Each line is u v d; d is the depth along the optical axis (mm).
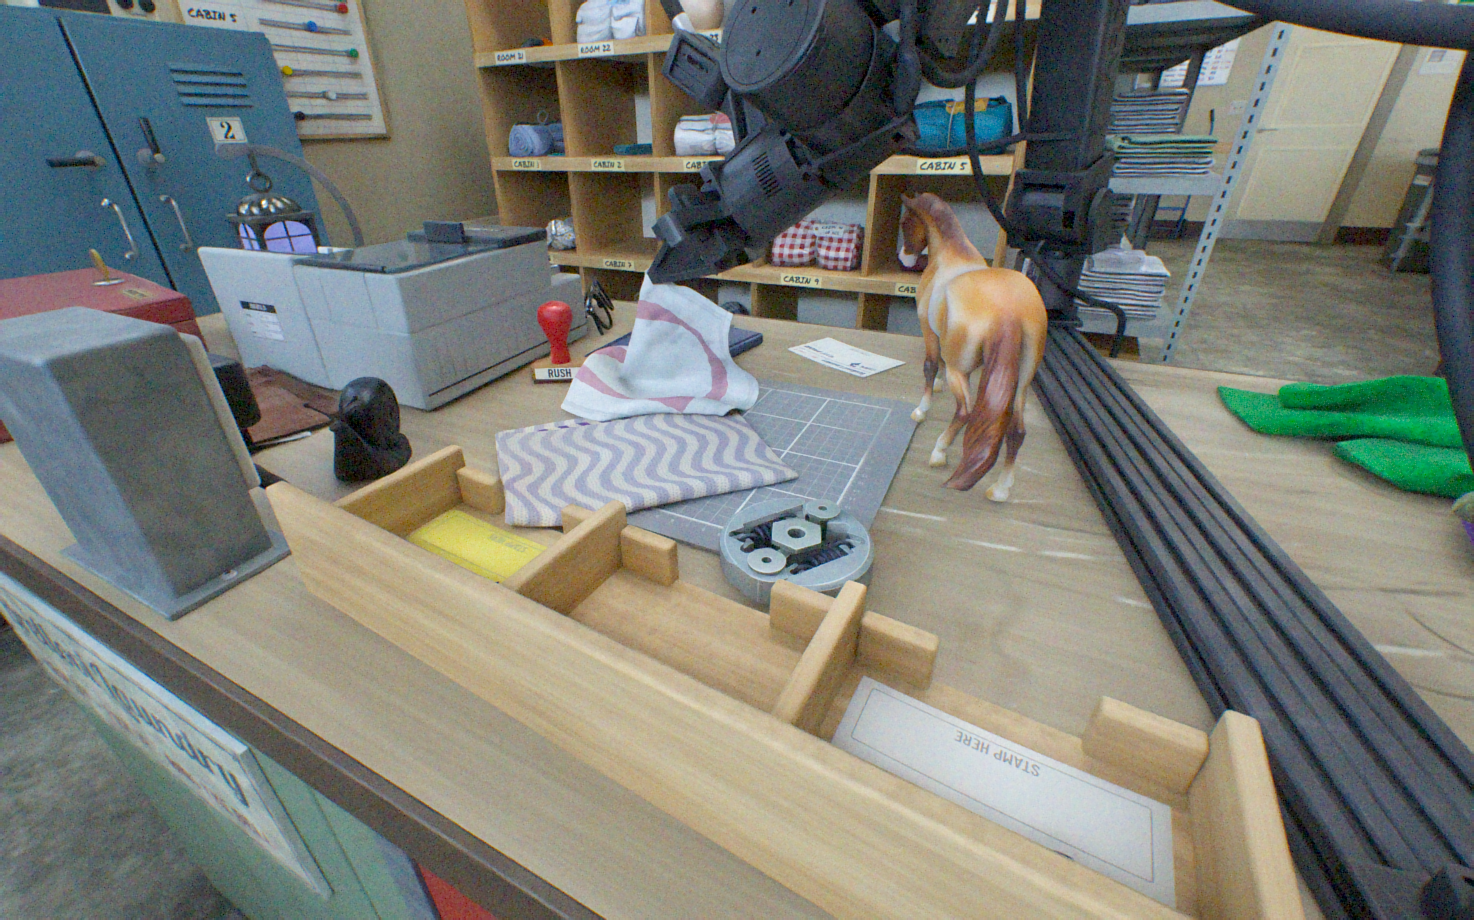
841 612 225
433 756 220
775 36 275
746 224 376
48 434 266
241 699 244
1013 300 314
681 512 351
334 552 258
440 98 2378
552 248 2273
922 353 595
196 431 286
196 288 1426
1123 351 2106
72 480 279
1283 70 5532
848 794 145
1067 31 467
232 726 264
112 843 1087
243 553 316
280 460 425
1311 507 348
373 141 2177
